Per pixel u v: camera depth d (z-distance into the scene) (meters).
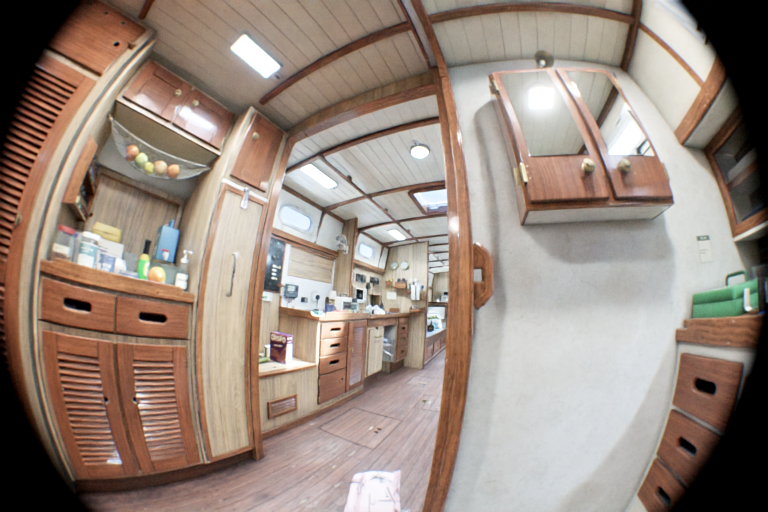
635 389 0.267
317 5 0.502
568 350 0.405
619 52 0.329
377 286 3.496
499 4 0.408
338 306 2.158
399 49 0.715
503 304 0.515
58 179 0.205
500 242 0.553
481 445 0.431
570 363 0.393
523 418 0.407
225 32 0.522
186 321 0.649
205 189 0.901
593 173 0.353
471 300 0.451
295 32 0.612
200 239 0.774
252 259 0.966
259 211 1.009
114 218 0.666
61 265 0.223
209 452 0.554
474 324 0.537
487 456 0.412
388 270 3.638
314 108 1.070
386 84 0.915
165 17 0.315
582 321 0.405
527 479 0.331
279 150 1.132
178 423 0.500
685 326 0.210
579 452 0.291
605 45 0.347
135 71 0.393
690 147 0.227
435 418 1.491
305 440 1.074
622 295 0.359
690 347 0.165
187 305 0.675
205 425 0.592
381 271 3.537
